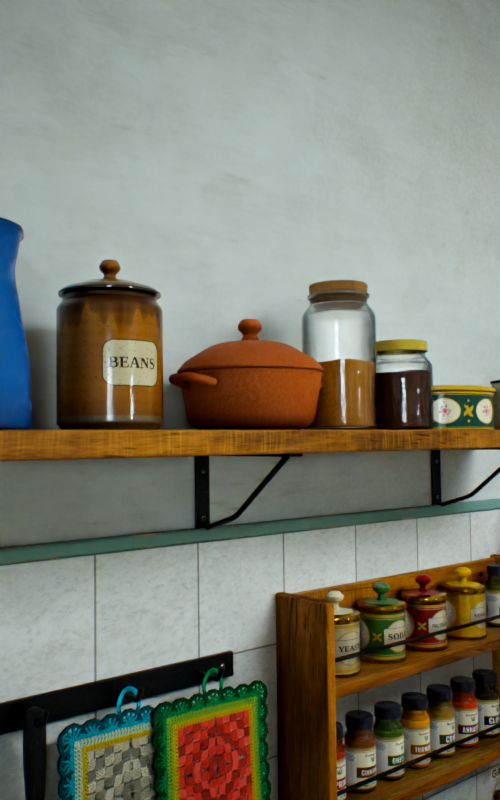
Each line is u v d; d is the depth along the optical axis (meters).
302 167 1.194
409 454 1.327
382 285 1.301
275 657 1.108
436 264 1.396
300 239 1.185
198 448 0.786
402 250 1.338
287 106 1.179
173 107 1.046
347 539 1.211
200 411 0.914
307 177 1.200
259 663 1.089
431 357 1.376
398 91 1.349
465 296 1.448
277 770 1.102
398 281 1.327
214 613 1.044
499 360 1.510
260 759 1.026
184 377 0.880
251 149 1.130
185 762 0.956
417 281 1.360
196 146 1.067
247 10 1.136
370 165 1.294
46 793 0.884
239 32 1.125
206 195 1.075
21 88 0.909
